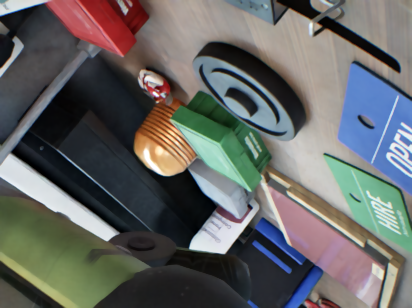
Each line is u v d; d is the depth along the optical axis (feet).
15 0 1.366
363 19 0.845
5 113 2.503
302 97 1.412
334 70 1.127
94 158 2.585
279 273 3.376
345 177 1.675
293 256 3.341
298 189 2.202
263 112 1.582
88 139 2.472
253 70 1.399
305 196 2.178
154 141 2.439
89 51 2.068
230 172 2.159
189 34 1.589
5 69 2.168
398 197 1.443
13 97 2.470
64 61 2.524
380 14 0.786
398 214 1.552
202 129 1.961
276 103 1.436
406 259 1.871
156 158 2.475
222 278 0.310
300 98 1.429
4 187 0.227
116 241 0.339
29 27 2.254
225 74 1.522
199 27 1.482
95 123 2.433
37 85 2.517
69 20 1.688
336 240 2.231
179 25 1.573
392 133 1.146
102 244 0.187
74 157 2.488
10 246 0.188
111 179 2.776
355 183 1.647
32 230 0.188
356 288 2.719
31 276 0.180
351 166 1.558
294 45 1.167
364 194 1.663
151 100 2.788
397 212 1.547
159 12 1.579
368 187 1.581
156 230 3.397
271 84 1.400
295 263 3.344
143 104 3.008
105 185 2.774
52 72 2.523
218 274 0.311
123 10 1.578
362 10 0.821
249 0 0.916
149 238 0.339
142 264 0.184
